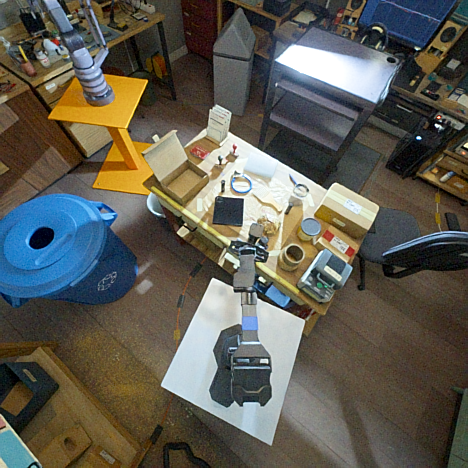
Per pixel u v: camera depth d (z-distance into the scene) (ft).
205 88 9.328
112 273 4.584
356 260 6.474
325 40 4.859
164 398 4.861
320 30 5.027
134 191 6.972
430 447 4.769
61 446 3.492
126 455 3.989
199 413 4.786
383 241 5.038
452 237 3.107
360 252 5.007
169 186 3.783
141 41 8.391
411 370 5.363
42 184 6.485
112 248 4.306
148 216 6.685
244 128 8.472
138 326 5.424
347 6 6.323
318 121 5.619
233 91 7.866
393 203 7.402
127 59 8.345
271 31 8.784
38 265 3.478
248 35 6.819
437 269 4.285
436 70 6.482
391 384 5.217
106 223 4.399
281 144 7.358
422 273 6.422
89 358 5.099
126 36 6.040
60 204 3.977
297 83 4.647
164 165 3.515
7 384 4.205
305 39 4.832
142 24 6.249
